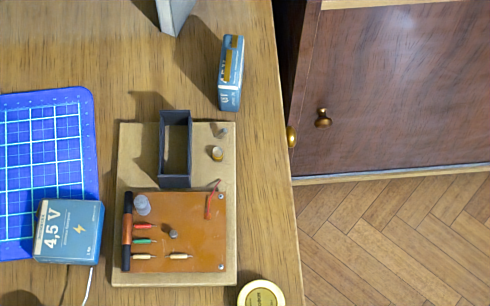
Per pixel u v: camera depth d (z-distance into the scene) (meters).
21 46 0.819
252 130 0.784
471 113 1.243
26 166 0.765
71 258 0.709
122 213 0.740
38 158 0.768
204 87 0.802
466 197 1.555
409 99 1.169
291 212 0.751
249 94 0.799
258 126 0.785
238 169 0.768
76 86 0.801
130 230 0.712
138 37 0.823
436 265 1.503
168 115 0.749
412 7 0.913
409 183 1.566
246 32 0.826
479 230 1.530
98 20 0.831
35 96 0.794
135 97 0.797
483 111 1.239
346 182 1.566
